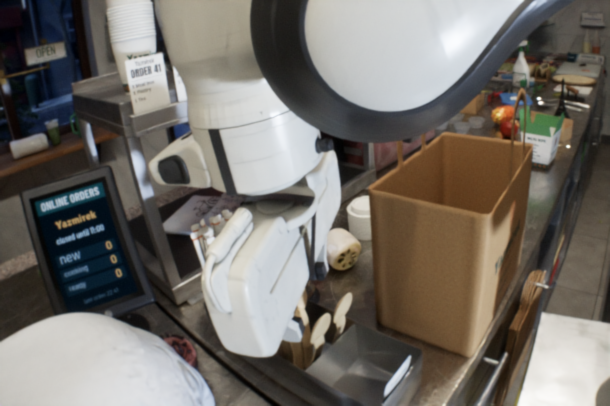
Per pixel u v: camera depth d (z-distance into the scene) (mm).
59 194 480
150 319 591
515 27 139
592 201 2506
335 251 690
